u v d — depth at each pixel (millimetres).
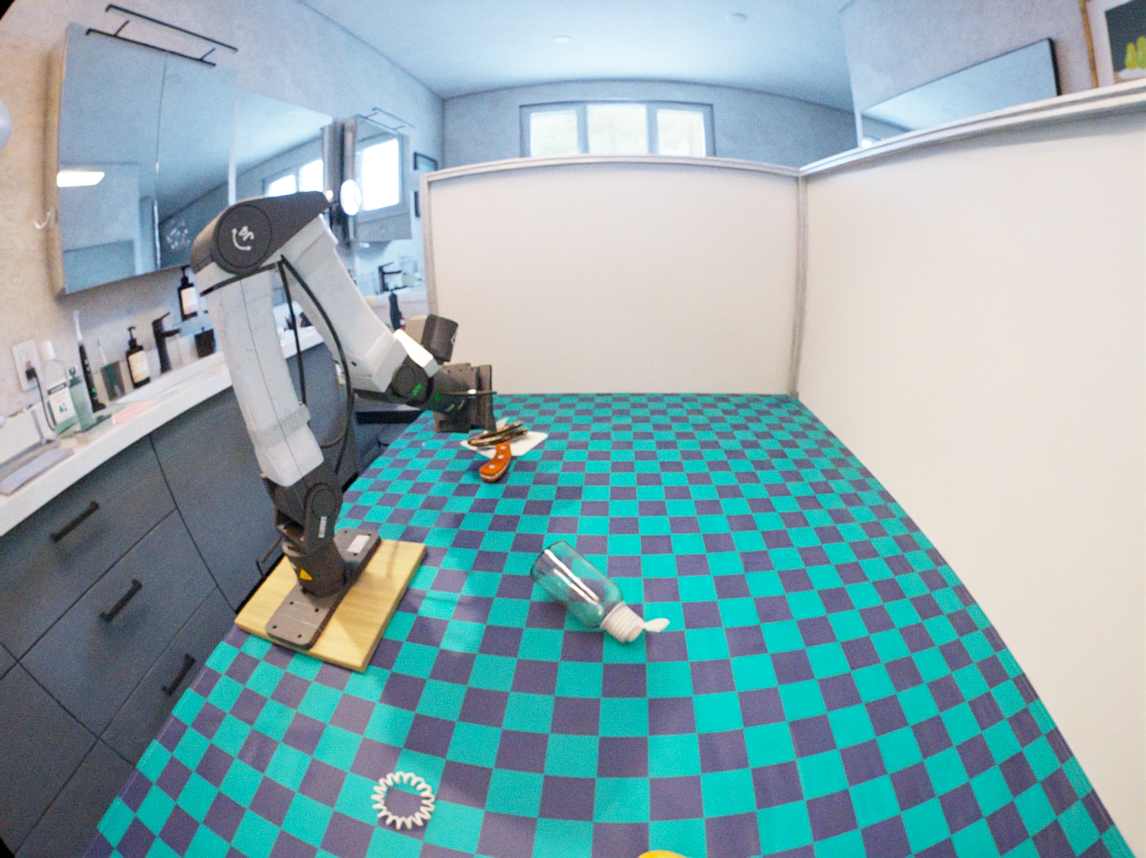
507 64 2193
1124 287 116
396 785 214
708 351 956
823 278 761
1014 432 284
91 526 308
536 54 2074
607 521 549
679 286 900
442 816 196
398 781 213
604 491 617
